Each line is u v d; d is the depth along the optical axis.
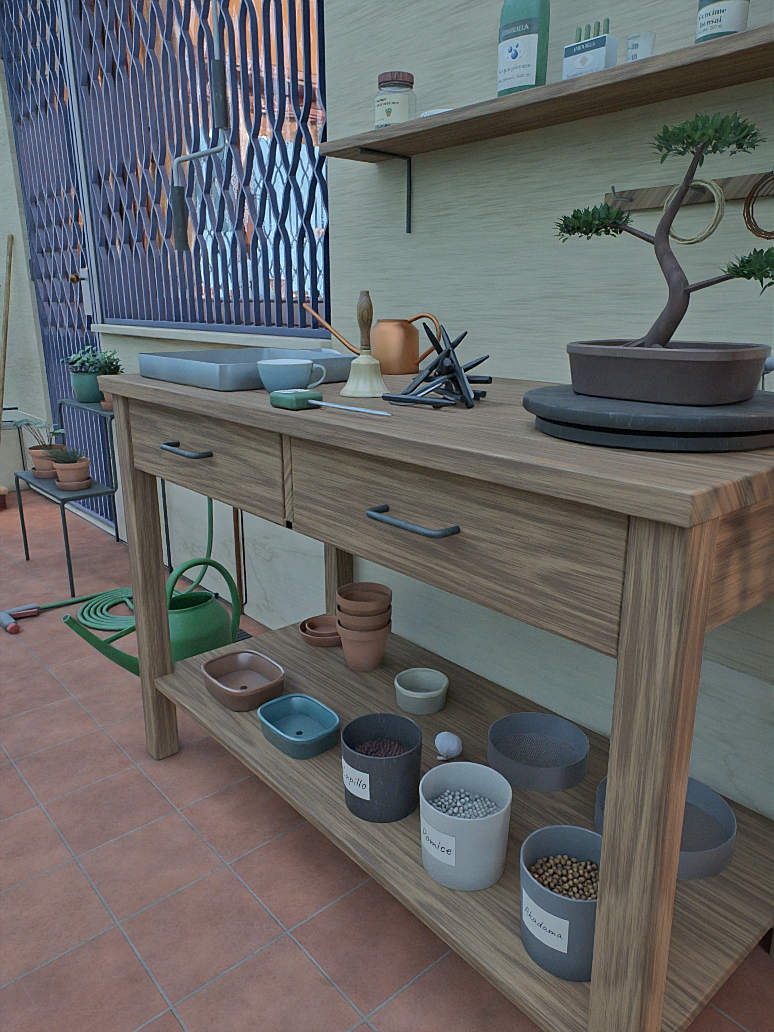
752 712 1.206
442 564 0.864
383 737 1.285
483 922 1.005
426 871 1.090
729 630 1.222
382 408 1.049
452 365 1.035
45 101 3.378
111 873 1.366
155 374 1.405
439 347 1.092
